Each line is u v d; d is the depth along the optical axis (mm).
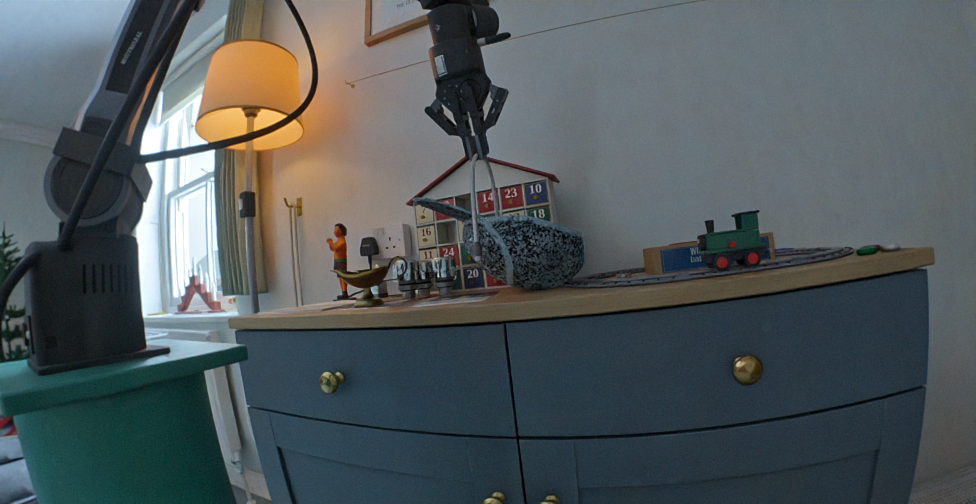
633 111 775
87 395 119
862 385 304
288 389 536
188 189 1536
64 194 144
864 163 614
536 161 838
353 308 556
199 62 1452
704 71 727
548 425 413
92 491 115
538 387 417
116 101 174
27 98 1392
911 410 279
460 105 495
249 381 568
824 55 636
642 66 769
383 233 909
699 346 366
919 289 284
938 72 530
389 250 907
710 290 359
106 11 1166
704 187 730
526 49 849
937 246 549
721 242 397
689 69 737
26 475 592
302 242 1042
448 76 466
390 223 948
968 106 503
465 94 480
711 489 360
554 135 827
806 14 644
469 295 595
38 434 104
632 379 387
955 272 528
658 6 755
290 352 533
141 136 177
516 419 434
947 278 537
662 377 377
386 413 478
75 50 1286
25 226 1695
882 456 287
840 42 620
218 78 720
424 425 460
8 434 1049
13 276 109
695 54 732
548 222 494
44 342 125
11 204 1572
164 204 1588
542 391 416
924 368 277
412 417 465
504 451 428
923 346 279
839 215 636
